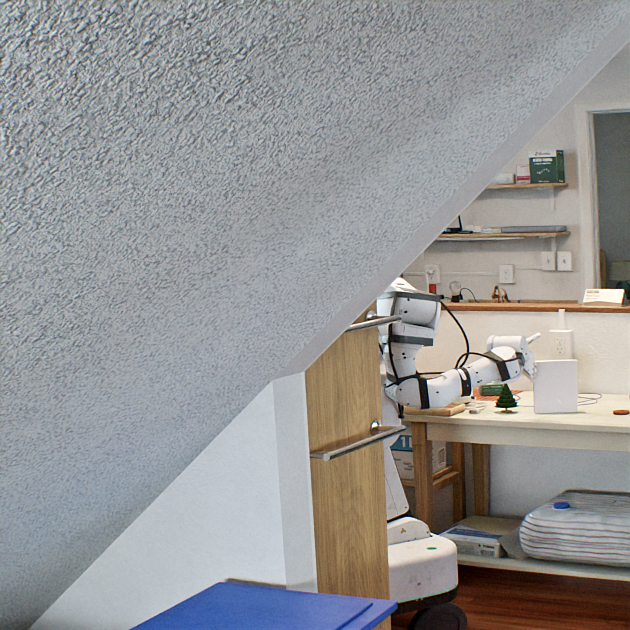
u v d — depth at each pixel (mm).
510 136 2025
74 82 1102
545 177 6141
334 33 1340
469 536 3934
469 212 6516
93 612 2655
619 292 4015
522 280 6420
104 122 1195
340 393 2618
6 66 1014
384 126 1653
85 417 1850
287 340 2178
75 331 1567
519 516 4259
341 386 2621
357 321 2673
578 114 6120
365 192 1816
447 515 4402
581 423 3533
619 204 9185
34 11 975
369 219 1926
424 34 1487
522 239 6387
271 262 1811
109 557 2603
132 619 2598
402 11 1397
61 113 1132
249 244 1699
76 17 1019
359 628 2081
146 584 2561
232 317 1900
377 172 1779
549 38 1763
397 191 1900
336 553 2619
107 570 2612
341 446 2627
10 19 963
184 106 1269
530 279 6396
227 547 2436
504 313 4187
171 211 1458
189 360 1937
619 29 1923
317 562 2554
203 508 2452
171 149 1330
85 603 2663
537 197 6312
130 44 1108
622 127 9082
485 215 6473
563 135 6191
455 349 4298
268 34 1252
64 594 2692
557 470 4165
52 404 1721
